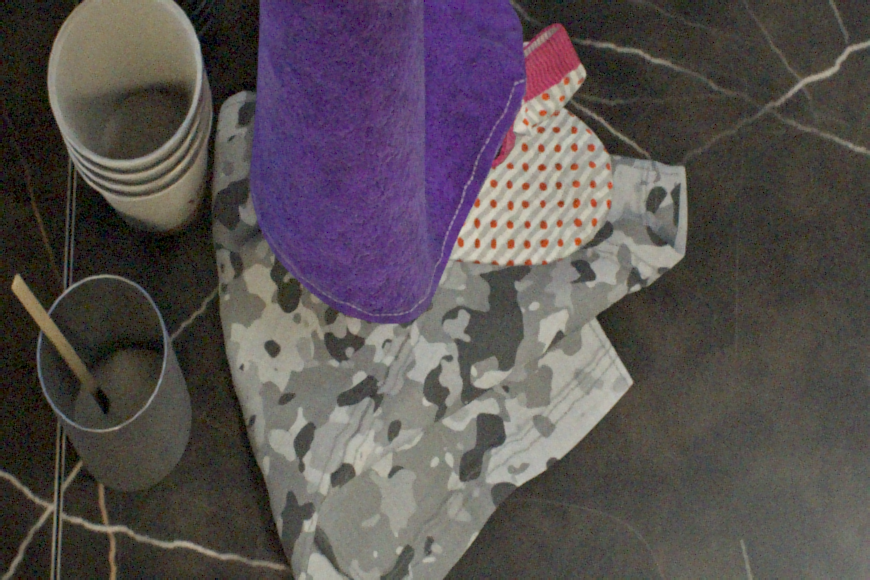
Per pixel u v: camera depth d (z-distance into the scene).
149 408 0.924
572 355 1.015
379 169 0.869
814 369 1.014
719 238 1.032
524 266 1.019
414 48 0.856
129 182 0.952
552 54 0.982
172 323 1.024
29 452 1.008
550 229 1.023
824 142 1.044
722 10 1.063
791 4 1.064
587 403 1.009
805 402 1.010
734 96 1.051
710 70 1.055
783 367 1.014
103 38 0.969
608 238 1.020
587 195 1.028
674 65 1.056
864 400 1.010
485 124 0.966
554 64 0.986
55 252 1.035
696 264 1.029
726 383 1.013
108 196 0.963
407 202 0.892
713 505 0.997
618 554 0.992
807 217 1.034
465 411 1.001
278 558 0.993
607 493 0.999
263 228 0.929
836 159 1.042
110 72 0.989
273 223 0.916
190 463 1.006
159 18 0.960
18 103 1.055
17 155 1.048
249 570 0.992
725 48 1.058
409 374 0.990
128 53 0.985
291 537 0.976
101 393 0.996
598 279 1.008
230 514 0.999
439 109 0.979
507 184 1.029
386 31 0.827
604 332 1.020
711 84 1.053
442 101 0.979
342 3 0.806
